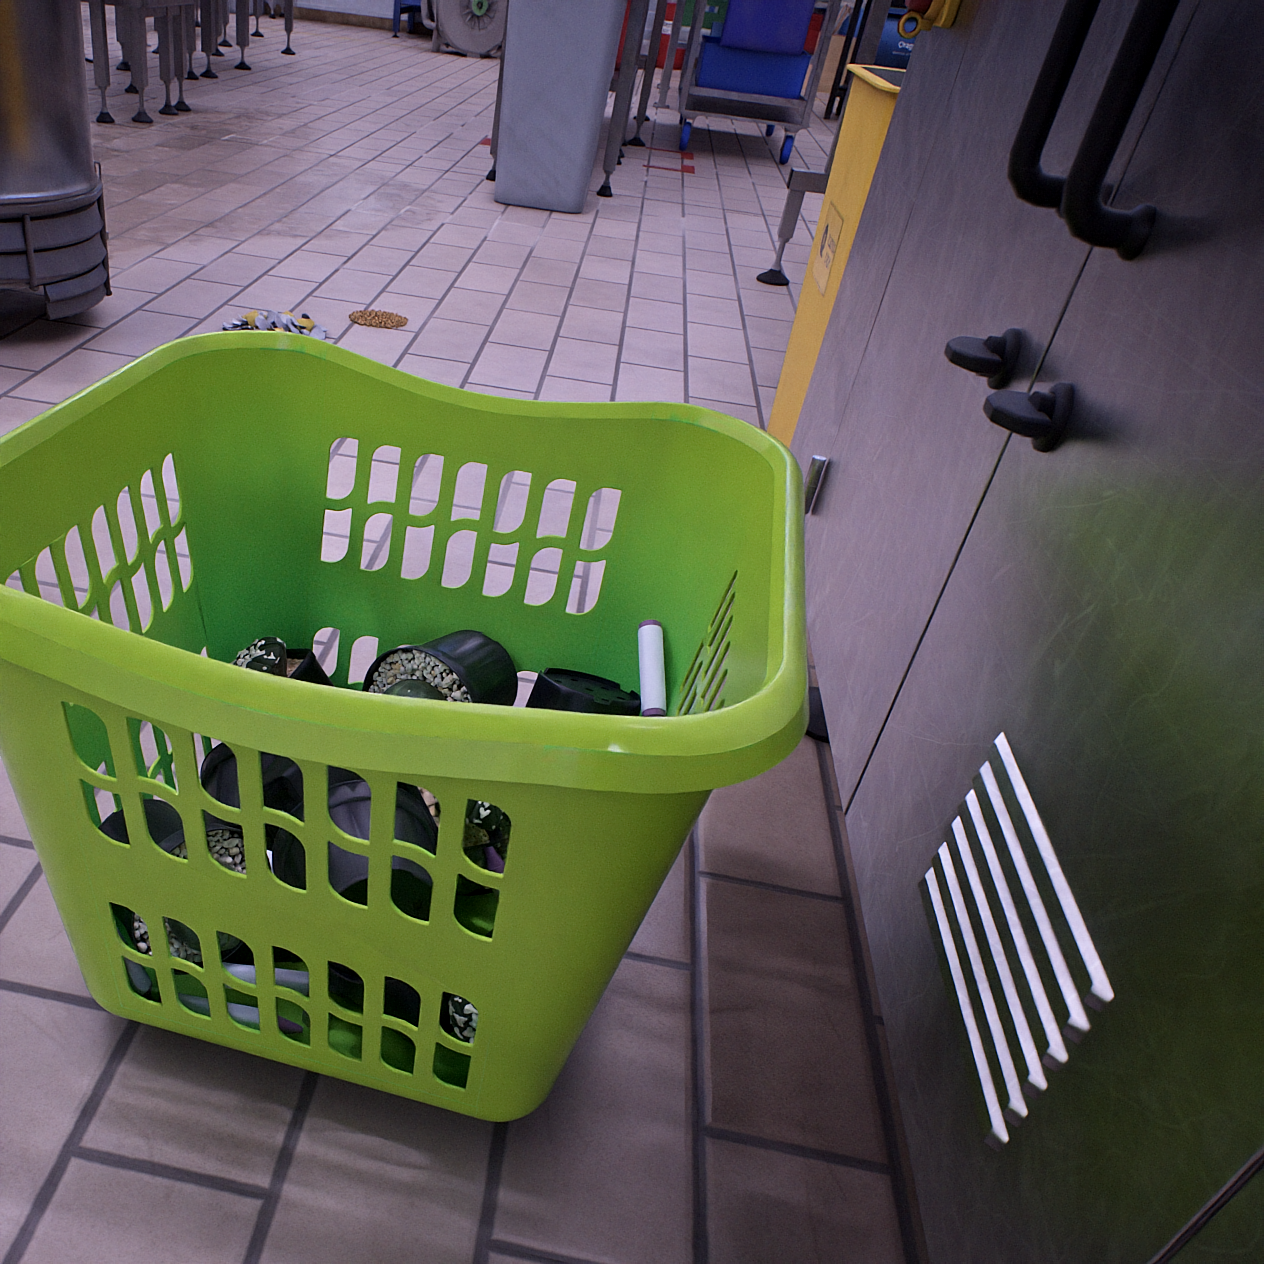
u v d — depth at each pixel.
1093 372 0.464
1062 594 0.453
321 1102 0.697
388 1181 0.657
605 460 0.755
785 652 0.472
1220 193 0.390
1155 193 0.439
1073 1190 0.362
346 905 0.550
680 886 0.892
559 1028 0.591
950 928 0.489
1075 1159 0.365
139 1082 0.696
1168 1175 0.316
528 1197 0.658
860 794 0.670
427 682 0.774
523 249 2.709
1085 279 0.489
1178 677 0.359
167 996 0.663
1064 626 0.446
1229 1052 0.300
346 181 3.202
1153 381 0.412
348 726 0.444
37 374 1.691
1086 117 0.523
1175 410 0.392
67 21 1.606
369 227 2.741
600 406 0.742
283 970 0.736
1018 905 0.430
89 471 0.648
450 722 0.432
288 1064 0.686
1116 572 0.412
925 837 0.552
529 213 3.081
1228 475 0.353
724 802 0.988
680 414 0.730
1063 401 0.478
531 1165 0.675
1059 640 0.448
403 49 6.950
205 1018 0.669
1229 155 0.389
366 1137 0.680
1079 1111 0.368
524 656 0.838
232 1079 0.704
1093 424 0.454
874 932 0.599
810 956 0.842
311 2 8.116
